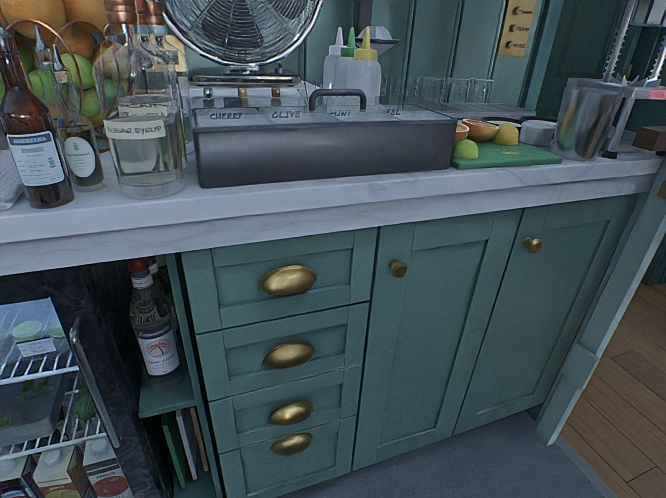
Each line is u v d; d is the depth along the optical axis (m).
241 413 0.786
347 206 0.605
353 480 1.116
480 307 0.882
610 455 1.207
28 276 0.506
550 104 2.381
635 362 1.578
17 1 0.474
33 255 0.476
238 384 0.732
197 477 0.983
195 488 0.963
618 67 1.960
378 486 1.103
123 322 0.727
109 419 0.620
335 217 0.607
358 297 0.732
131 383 0.717
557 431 1.200
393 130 0.587
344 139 0.566
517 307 0.949
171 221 0.507
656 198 0.832
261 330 0.688
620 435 1.272
